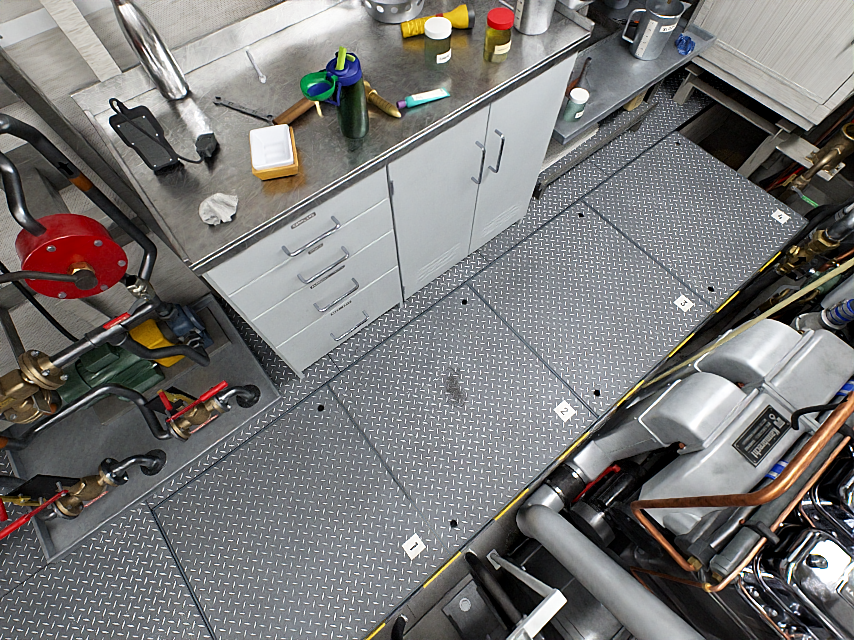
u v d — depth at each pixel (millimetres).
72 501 1323
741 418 1121
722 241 1890
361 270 1303
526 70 1088
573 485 1613
